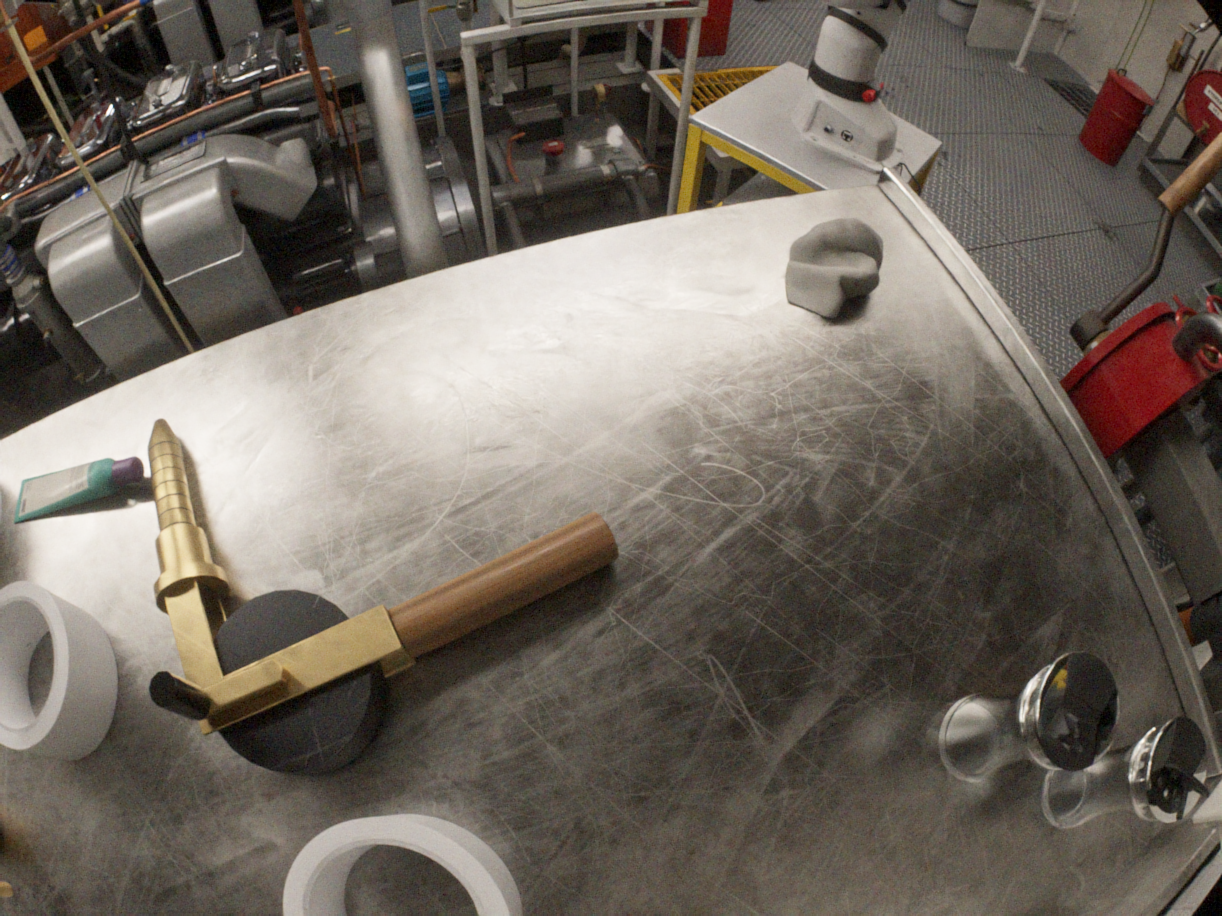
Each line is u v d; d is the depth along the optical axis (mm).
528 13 1115
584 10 1930
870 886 260
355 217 1797
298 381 393
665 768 293
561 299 425
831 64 937
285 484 359
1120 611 325
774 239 458
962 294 443
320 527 348
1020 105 2238
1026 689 229
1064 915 235
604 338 410
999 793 278
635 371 399
